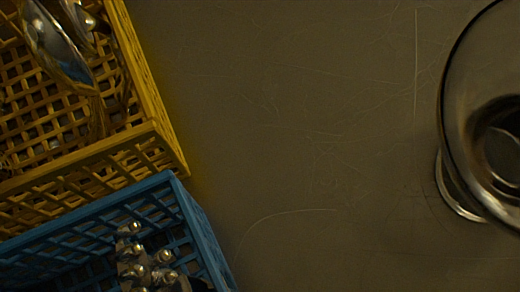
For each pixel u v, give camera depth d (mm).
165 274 271
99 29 347
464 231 464
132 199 345
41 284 461
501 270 459
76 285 460
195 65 485
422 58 482
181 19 490
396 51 484
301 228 467
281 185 471
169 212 418
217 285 329
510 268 459
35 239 337
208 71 484
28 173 339
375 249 464
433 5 488
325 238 465
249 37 487
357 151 474
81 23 337
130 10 492
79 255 426
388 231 465
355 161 473
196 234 333
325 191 470
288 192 471
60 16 292
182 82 483
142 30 490
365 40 485
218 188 472
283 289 461
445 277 460
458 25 486
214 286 329
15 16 450
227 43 487
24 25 295
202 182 473
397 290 459
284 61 484
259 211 469
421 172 471
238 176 473
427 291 459
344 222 467
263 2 491
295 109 479
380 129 476
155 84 484
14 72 487
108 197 336
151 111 342
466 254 462
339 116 478
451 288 458
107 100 483
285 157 474
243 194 471
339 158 473
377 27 486
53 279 465
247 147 476
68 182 374
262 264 464
